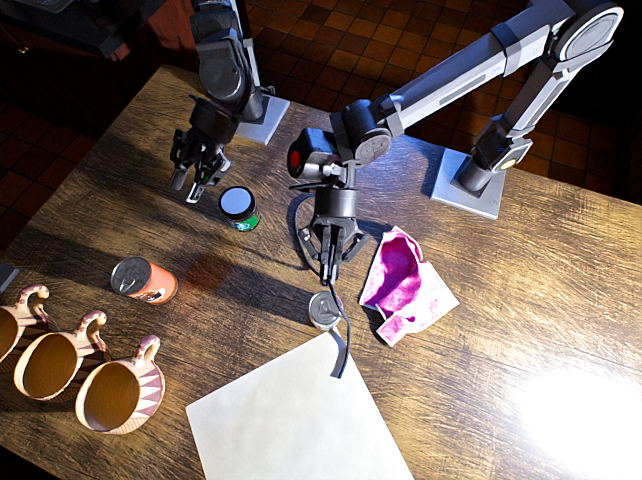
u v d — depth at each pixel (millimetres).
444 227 702
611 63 1631
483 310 628
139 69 1048
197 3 450
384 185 746
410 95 398
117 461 529
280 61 2155
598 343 602
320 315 538
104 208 724
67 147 1866
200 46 405
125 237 694
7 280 646
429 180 752
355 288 647
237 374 582
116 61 991
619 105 1789
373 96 2023
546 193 736
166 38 1100
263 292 644
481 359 591
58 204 728
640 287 646
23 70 1369
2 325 567
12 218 1678
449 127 1920
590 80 1740
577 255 674
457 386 573
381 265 664
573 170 1788
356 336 609
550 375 580
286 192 739
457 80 374
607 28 337
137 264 559
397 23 2313
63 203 729
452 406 560
